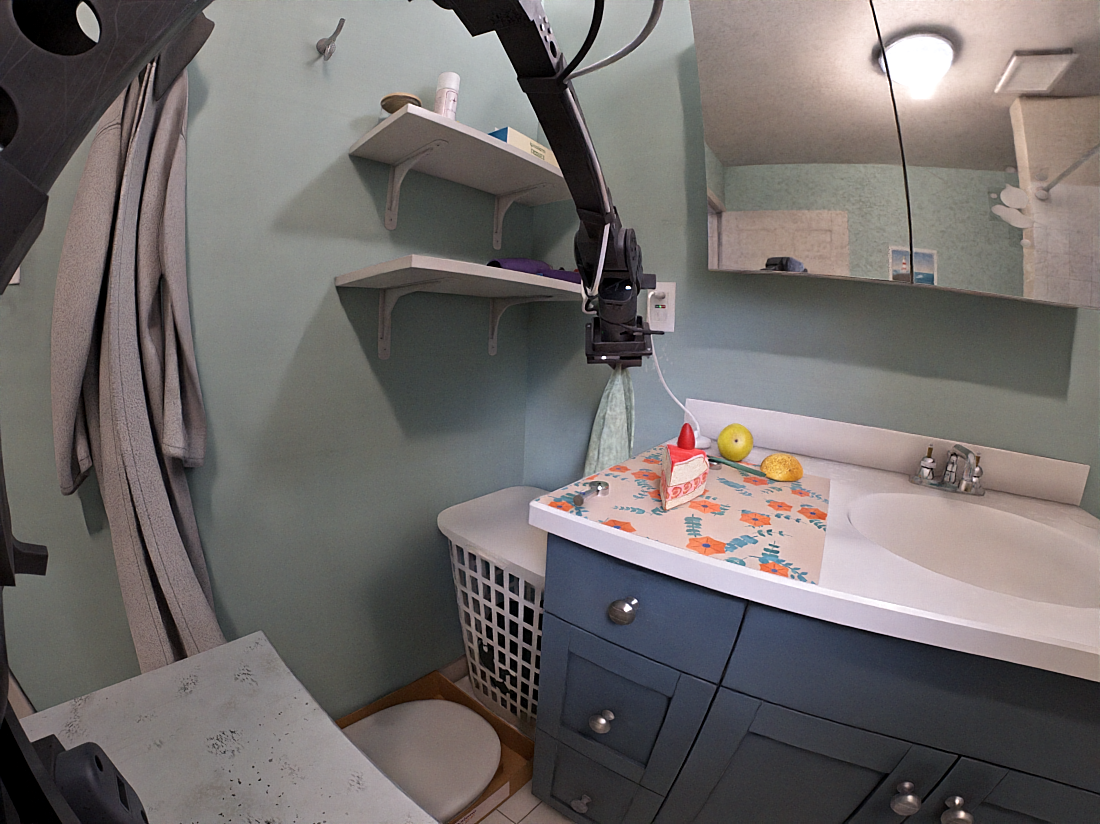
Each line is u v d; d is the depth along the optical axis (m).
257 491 0.653
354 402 0.802
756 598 0.329
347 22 0.567
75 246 0.283
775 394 0.770
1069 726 0.125
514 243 1.082
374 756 0.699
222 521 0.598
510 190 0.958
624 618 0.426
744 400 0.816
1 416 0.278
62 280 0.283
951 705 0.207
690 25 0.711
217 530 0.590
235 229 0.547
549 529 0.486
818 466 0.652
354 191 0.710
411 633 0.982
